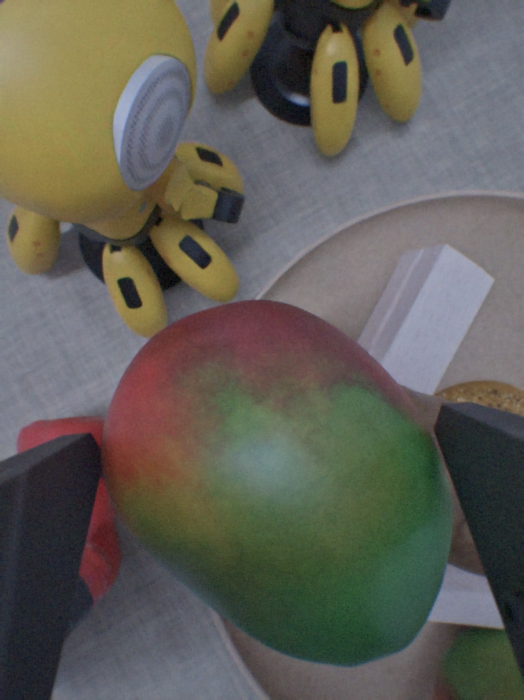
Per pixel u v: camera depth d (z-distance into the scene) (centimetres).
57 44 10.4
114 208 13.5
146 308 22.5
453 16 29.5
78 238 27.5
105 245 22.6
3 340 27.2
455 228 22.9
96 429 22.6
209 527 8.7
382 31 22.1
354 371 9.8
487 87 29.0
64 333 27.3
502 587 8.0
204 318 10.7
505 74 29.1
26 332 27.3
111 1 10.8
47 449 9.1
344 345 10.4
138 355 10.8
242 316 10.5
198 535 8.8
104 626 25.8
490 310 24.3
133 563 26.1
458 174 28.5
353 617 8.7
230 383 9.2
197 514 8.7
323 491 8.5
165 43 11.9
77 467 9.6
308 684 20.8
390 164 28.5
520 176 28.5
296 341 9.9
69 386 27.0
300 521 8.4
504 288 24.0
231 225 28.0
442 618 19.6
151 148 12.8
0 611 6.7
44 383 27.0
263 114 28.7
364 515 8.6
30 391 27.0
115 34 10.9
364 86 28.5
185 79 13.1
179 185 17.4
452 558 15.9
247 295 27.6
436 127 28.8
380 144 28.6
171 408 9.2
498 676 17.4
